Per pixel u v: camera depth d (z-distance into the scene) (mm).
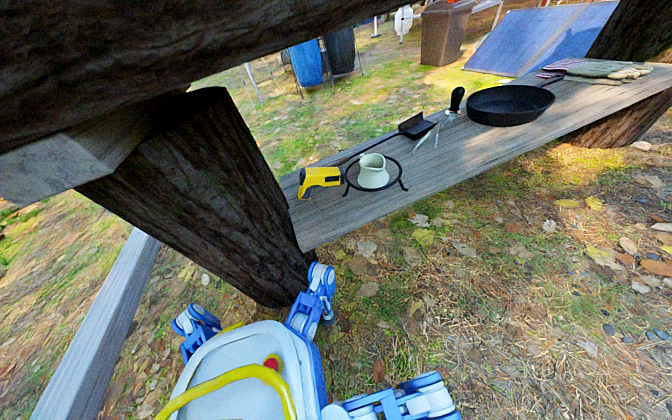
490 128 615
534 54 1399
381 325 600
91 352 673
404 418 305
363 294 673
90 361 654
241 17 130
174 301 835
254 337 405
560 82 698
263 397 336
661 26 611
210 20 126
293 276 607
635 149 809
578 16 1266
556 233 661
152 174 272
